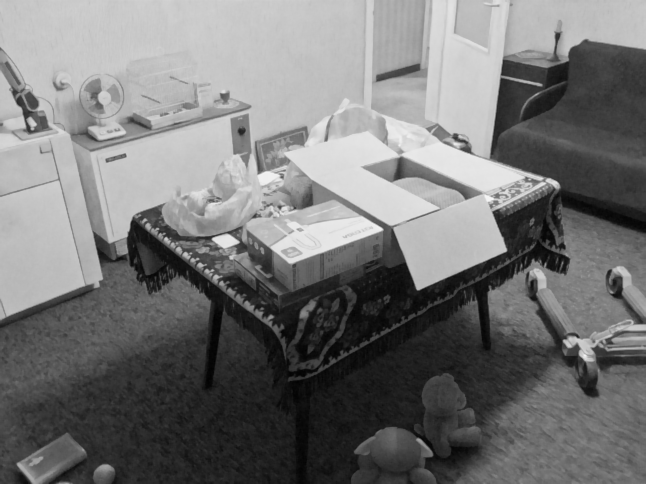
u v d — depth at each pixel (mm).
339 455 2102
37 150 2528
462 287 2016
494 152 4504
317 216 1703
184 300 2916
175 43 3228
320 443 2149
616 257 3203
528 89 3998
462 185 1894
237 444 2150
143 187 3137
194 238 1893
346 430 2199
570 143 3448
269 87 3756
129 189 3087
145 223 1977
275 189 2189
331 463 2073
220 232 1911
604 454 2091
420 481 1881
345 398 2338
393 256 1705
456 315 2785
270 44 3645
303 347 1580
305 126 4048
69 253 2791
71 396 2367
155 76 3219
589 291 2937
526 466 2052
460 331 2684
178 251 1827
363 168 2027
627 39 3826
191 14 3231
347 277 1646
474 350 2572
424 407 2292
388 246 1689
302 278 1533
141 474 2044
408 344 2612
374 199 1792
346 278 1645
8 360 2556
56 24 2797
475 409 2280
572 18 4032
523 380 2411
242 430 2206
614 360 2506
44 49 2800
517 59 4046
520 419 2234
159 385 2414
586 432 2176
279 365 1533
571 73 3960
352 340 1719
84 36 2900
